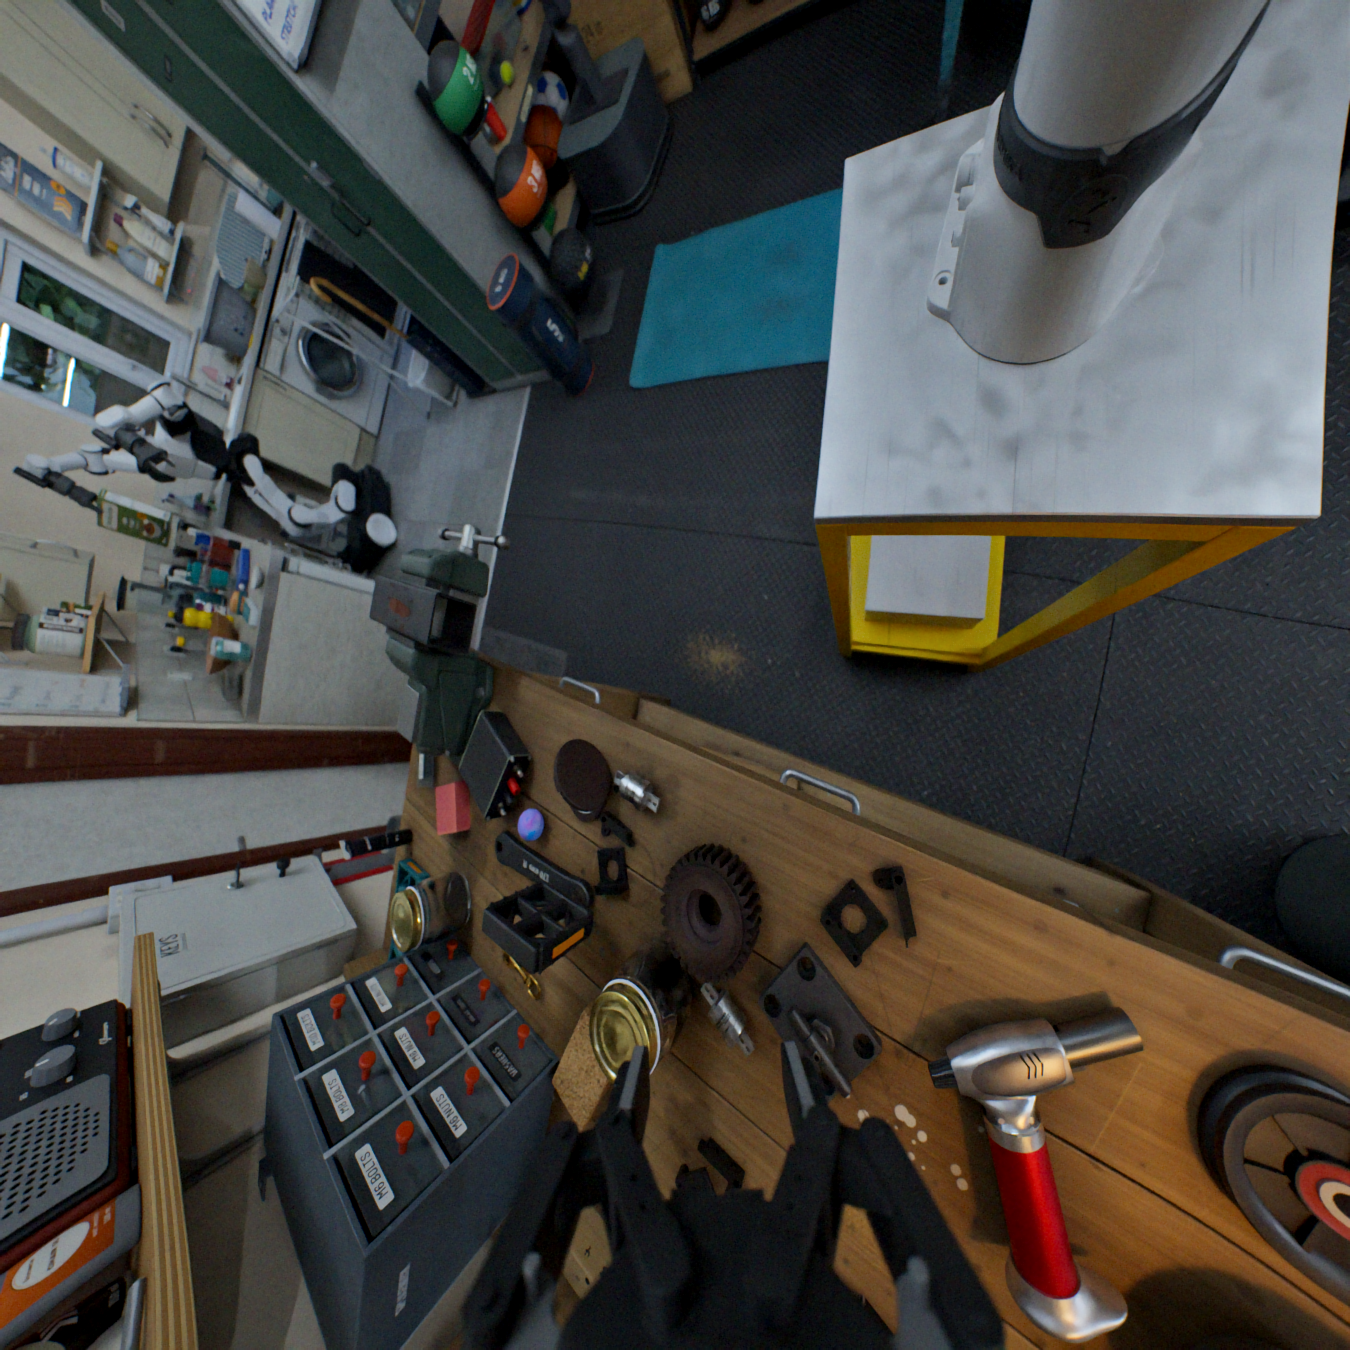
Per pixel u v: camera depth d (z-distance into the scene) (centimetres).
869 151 38.8
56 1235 25.1
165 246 206.8
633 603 157.4
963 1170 26.4
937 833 81.4
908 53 116.4
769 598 128.7
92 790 93.1
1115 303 27.0
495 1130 37.9
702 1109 37.3
